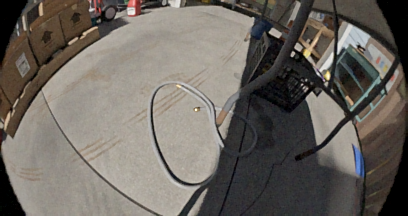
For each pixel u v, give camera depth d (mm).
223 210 312
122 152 356
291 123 589
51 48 363
